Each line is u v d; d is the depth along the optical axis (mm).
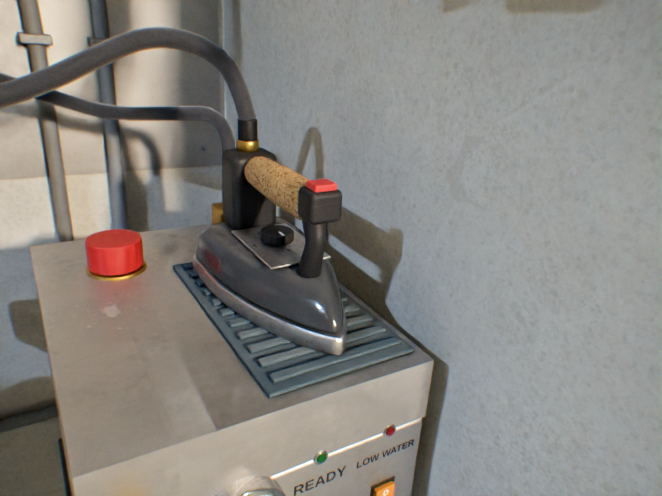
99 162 821
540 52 364
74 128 787
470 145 431
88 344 450
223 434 372
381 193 546
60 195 789
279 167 478
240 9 780
